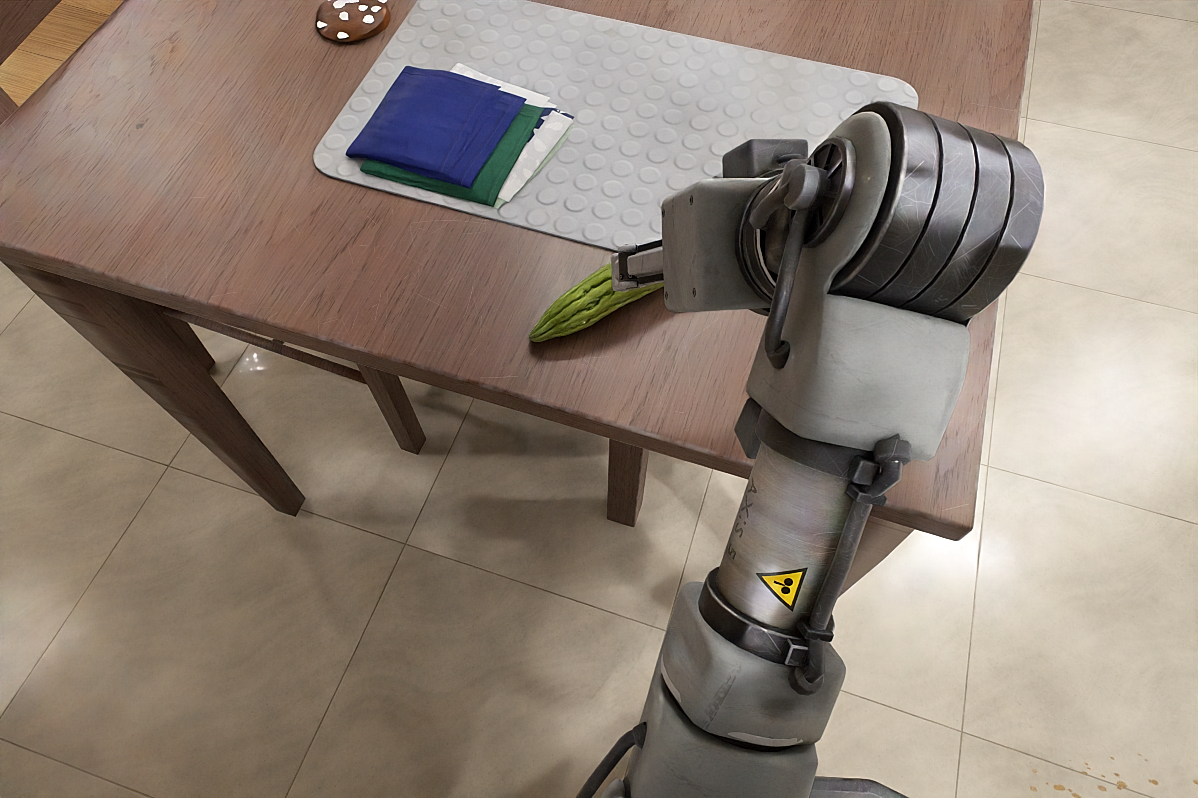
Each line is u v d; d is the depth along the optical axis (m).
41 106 0.752
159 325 0.896
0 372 1.489
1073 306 1.553
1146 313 1.544
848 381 0.269
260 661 1.234
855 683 1.214
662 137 0.729
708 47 0.789
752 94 0.756
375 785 1.149
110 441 1.419
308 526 1.340
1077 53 1.909
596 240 0.670
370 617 1.265
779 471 0.298
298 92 0.762
